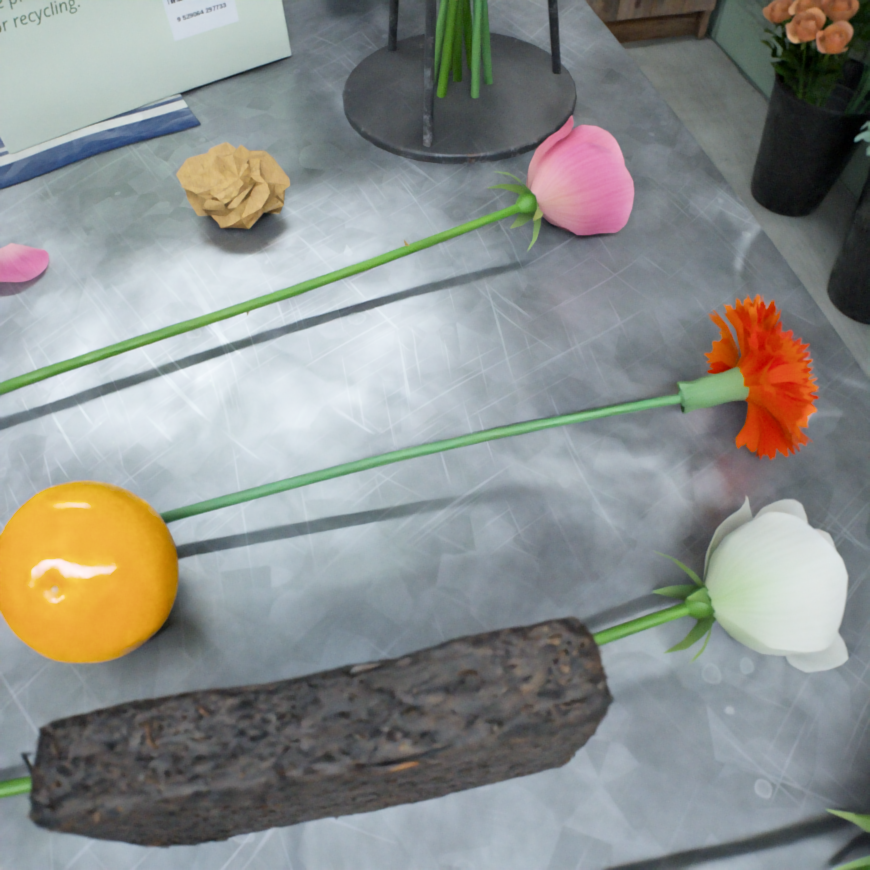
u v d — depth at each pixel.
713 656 0.263
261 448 0.319
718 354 0.318
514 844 0.232
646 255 0.376
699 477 0.304
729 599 0.241
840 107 1.603
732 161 1.815
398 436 0.320
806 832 0.229
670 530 0.291
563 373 0.336
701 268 0.370
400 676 0.173
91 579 0.233
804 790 0.236
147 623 0.246
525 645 0.175
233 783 0.161
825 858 0.225
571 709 0.167
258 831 0.230
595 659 0.173
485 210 0.398
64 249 0.396
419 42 0.487
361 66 0.473
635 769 0.243
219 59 0.469
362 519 0.299
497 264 0.375
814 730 0.247
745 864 0.225
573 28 0.504
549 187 0.354
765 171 1.646
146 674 0.267
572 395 0.329
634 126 0.437
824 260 1.614
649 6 2.004
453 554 0.290
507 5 0.526
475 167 0.419
